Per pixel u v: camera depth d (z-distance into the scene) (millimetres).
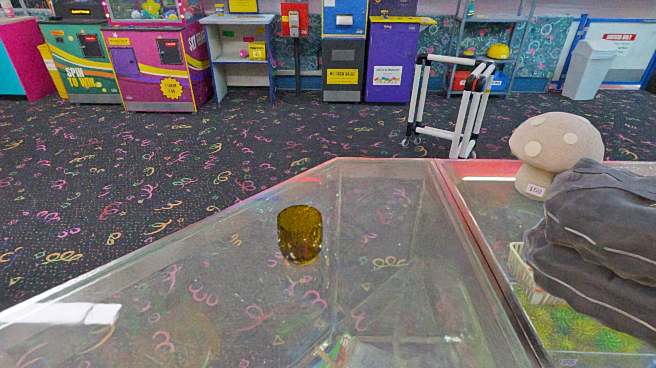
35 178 2666
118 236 2116
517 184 802
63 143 3174
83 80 3824
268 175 2730
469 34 4144
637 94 4493
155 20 3426
